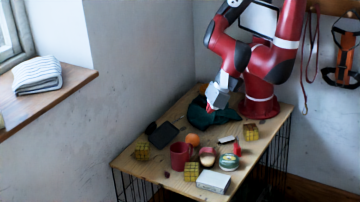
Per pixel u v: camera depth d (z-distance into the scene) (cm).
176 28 225.4
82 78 172.4
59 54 185.7
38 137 161.6
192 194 178.6
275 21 192.3
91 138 187.8
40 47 190.4
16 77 169.5
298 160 244.6
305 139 235.6
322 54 207.9
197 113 218.8
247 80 214.7
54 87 165.7
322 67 211.0
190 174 182.7
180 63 237.0
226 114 215.5
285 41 182.8
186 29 234.1
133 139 215.3
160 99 228.1
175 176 188.3
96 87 182.9
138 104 212.0
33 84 164.3
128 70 199.0
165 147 205.5
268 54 190.6
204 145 204.7
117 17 184.0
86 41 173.1
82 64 180.9
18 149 154.7
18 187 158.7
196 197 177.3
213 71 246.9
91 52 175.4
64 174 178.4
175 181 185.7
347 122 217.6
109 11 178.9
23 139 155.6
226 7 177.2
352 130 218.2
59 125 169.5
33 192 165.7
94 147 190.9
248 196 254.4
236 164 187.9
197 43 243.6
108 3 177.3
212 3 226.6
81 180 188.5
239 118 218.6
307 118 228.8
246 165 191.1
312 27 204.3
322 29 202.2
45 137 164.6
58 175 175.4
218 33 174.0
